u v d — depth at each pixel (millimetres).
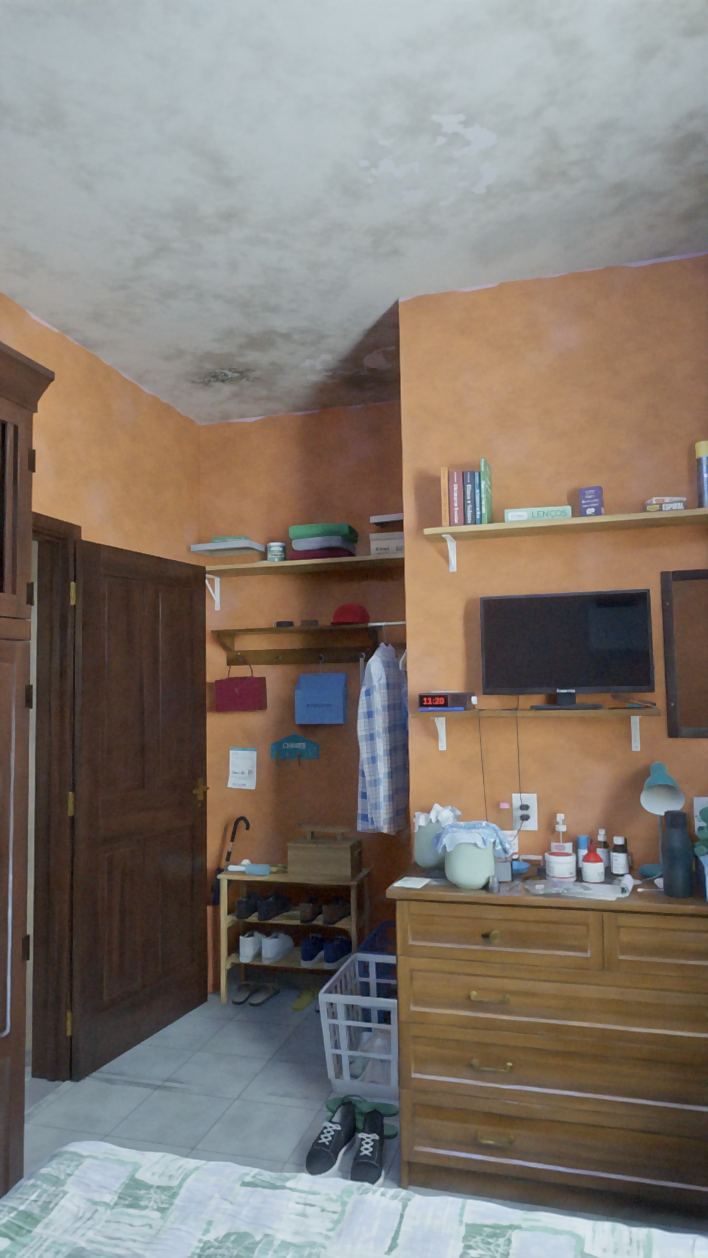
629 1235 1134
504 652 2690
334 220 2487
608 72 1905
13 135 2082
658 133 2121
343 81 1918
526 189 2350
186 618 3816
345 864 3686
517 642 2681
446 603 2865
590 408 2772
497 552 2827
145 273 2781
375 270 2790
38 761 3191
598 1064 2223
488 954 2321
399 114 2032
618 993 2222
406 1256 1119
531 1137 2256
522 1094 2269
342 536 3856
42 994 3115
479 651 2821
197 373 3666
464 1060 2320
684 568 2654
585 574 2740
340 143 2136
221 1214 1213
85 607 3201
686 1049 2164
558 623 2648
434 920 2374
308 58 1846
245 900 3806
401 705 3435
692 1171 2139
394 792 3214
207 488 4319
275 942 3785
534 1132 2255
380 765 2938
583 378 2786
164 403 3998
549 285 2840
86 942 3120
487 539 2840
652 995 2198
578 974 2250
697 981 2166
